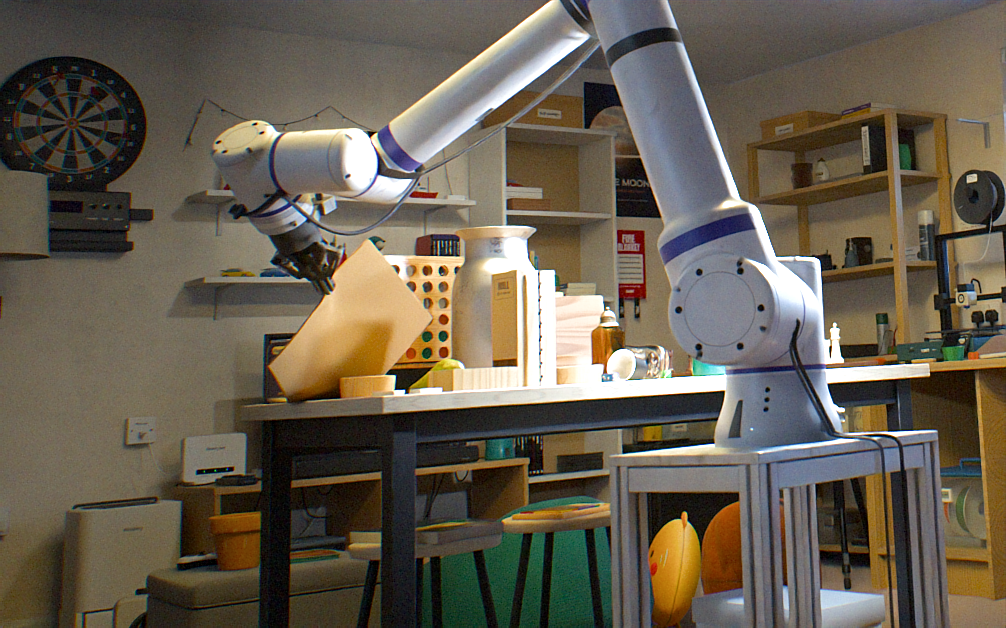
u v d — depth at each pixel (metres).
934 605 2.221
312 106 5.381
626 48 2.114
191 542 4.567
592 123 6.229
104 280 4.785
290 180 2.216
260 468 4.897
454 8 5.169
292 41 5.372
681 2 5.281
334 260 2.383
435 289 2.742
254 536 3.494
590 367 2.681
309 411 2.381
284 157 2.211
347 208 5.406
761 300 1.983
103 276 4.785
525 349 2.428
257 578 3.406
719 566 3.520
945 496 4.817
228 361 5.013
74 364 4.680
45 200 4.378
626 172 6.306
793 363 2.093
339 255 2.379
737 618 2.978
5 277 4.587
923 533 2.247
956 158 5.640
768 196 5.955
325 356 2.426
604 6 2.136
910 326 5.748
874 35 5.988
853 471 2.120
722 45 5.996
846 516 5.590
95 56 4.887
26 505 4.517
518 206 5.630
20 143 4.653
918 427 5.151
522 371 2.417
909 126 5.802
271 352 2.596
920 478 2.262
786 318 2.044
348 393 2.416
